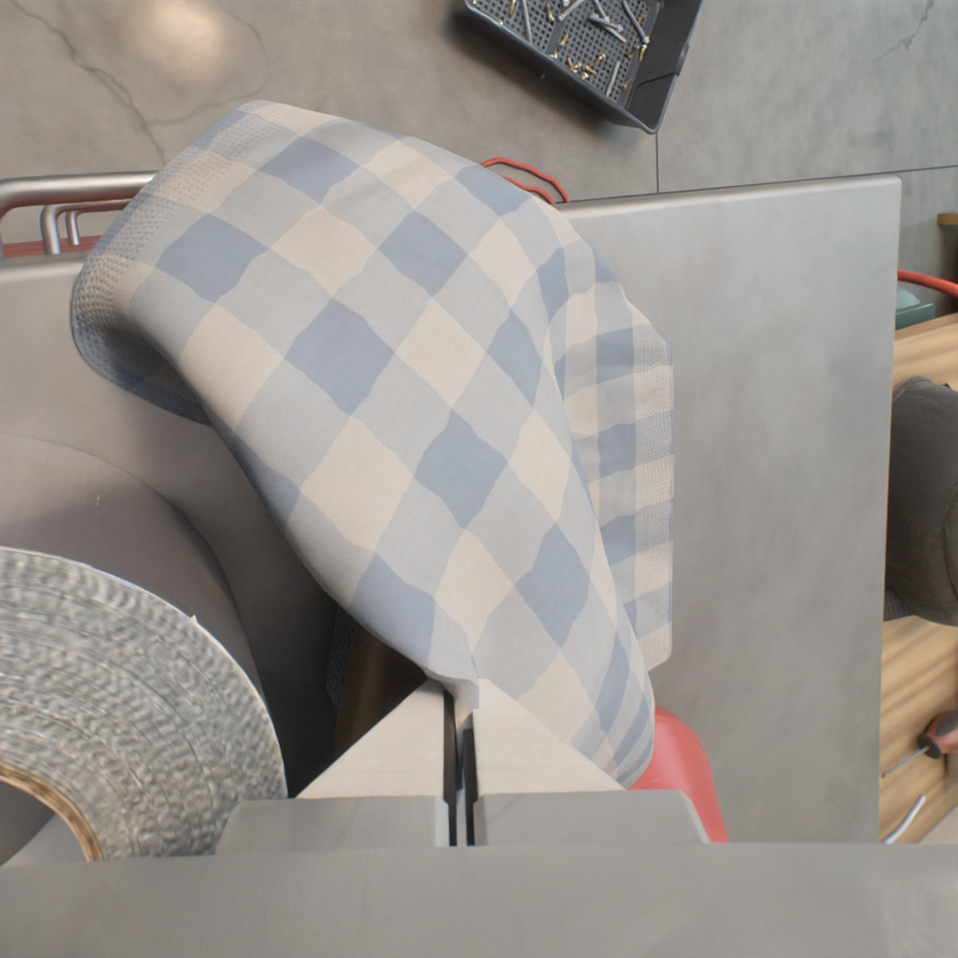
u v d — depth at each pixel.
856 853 0.066
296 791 0.176
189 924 0.061
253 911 0.062
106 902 0.063
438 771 0.096
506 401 0.142
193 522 0.154
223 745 0.112
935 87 1.922
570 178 1.313
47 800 0.100
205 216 0.135
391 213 0.148
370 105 1.093
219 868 0.066
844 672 0.309
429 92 1.142
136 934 0.060
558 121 1.282
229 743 0.113
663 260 0.219
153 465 0.149
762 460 0.259
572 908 0.061
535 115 1.254
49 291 0.135
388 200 0.149
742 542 0.259
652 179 1.421
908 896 0.062
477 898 0.062
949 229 2.060
